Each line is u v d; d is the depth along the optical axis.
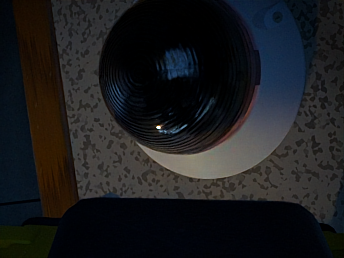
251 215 0.072
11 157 1.454
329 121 0.368
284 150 0.381
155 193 0.421
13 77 1.426
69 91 0.440
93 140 0.437
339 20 0.359
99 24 0.425
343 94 0.363
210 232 0.068
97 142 0.436
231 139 0.377
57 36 0.440
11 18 1.411
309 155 0.375
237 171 0.392
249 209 0.073
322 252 0.065
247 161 0.386
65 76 0.441
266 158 0.386
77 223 0.071
